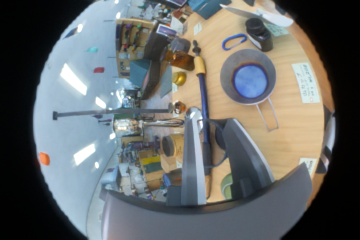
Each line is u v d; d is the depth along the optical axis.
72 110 0.721
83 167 0.858
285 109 0.082
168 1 0.172
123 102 8.325
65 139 0.473
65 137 0.480
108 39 1.306
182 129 0.376
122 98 9.283
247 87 0.147
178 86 0.391
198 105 0.288
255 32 0.058
